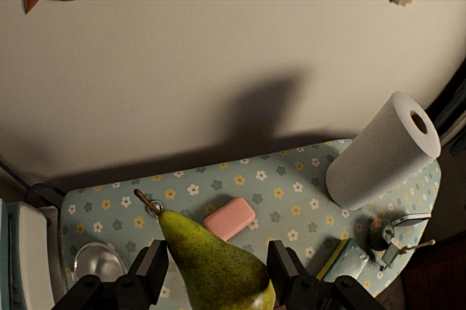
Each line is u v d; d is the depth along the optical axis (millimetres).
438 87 556
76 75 237
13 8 91
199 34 256
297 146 663
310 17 258
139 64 269
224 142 525
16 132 256
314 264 311
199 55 288
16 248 171
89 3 158
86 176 482
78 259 230
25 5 98
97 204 334
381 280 285
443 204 886
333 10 247
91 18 176
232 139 522
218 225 317
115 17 191
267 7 236
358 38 304
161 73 297
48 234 291
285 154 428
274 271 99
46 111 261
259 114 459
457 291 355
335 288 66
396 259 307
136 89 307
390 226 302
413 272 835
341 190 347
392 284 957
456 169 763
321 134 634
